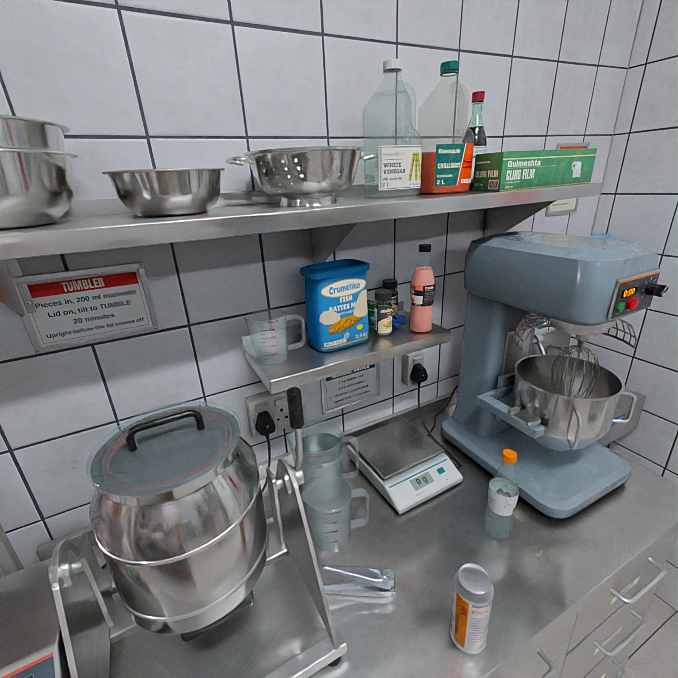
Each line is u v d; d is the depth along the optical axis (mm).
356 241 1067
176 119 782
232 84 808
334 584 838
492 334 1093
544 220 1405
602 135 1404
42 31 657
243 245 925
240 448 641
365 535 959
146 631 782
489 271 1011
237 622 787
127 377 899
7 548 871
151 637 771
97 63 701
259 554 666
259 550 665
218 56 781
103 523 543
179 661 730
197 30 753
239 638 760
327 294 887
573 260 819
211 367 988
